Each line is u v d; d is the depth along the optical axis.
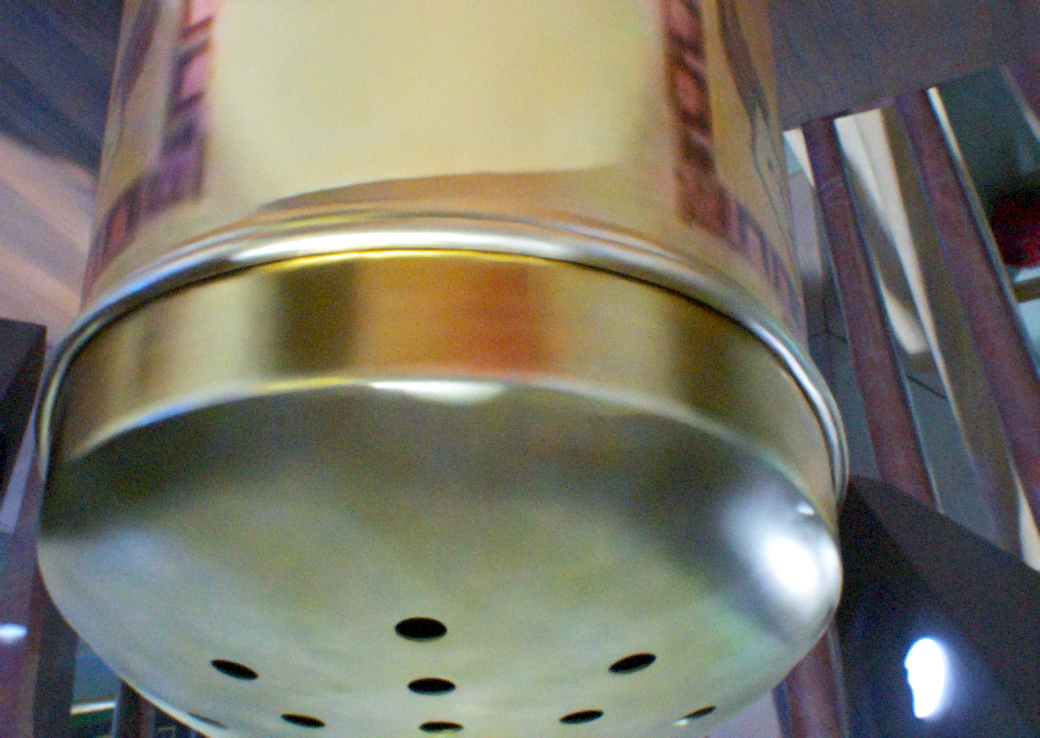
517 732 0.100
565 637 0.087
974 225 0.638
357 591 0.082
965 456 1.559
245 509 0.078
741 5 0.102
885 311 0.647
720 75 0.093
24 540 0.767
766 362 0.085
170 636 0.091
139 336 0.080
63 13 0.210
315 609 0.084
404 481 0.075
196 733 0.821
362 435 0.074
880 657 0.109
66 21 0.212
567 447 0.075
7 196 0.252
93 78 0.223
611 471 0.076
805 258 1.482
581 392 0.074
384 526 0.077
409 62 0.082
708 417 0.078
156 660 0.096
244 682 0.094
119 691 0.785
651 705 0.100
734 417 0.079
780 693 1.336
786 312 0.094
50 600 0.739
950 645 0.097
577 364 0.074
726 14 0.098
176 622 0.089
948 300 0.836
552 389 0.073
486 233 0.075
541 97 0.082
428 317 0.074
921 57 0.219
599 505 0.078
